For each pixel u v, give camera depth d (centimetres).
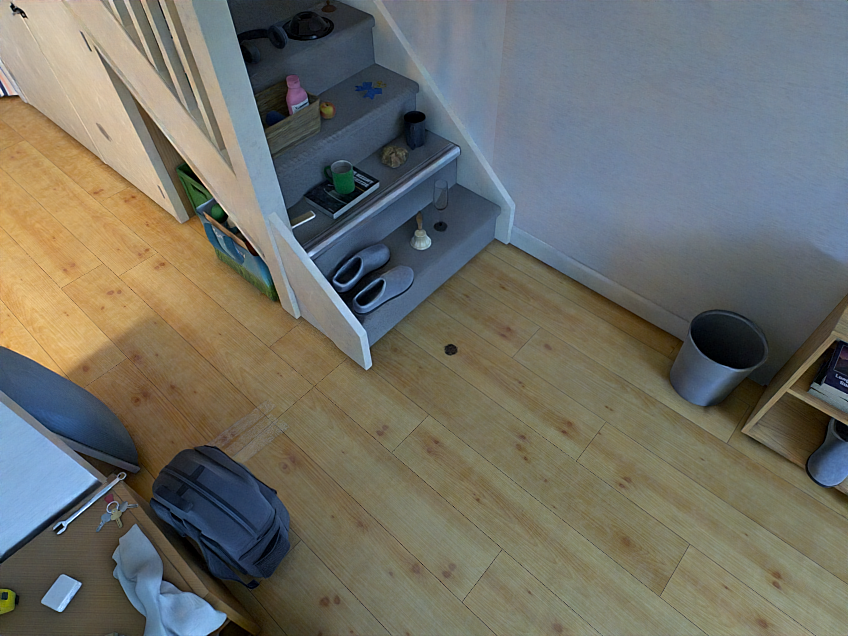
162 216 261.7
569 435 189.2
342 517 173.6
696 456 183.9
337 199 203.8
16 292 233.9
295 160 193.7
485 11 185.1
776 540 167.3
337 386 202.8
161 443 190.3
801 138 144.4
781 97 141.8
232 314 224.5
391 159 218.4
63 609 118.0
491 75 199.3
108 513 130.6
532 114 197.4
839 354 159.2
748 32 138.2
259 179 170.8
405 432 191.0
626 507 173.9
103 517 130.0
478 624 154.8
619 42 161.1
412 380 203.8
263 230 186.9
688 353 184.5
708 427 190.2
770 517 171.4
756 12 134.6
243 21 203.5
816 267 162.0
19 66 285.1
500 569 163.4
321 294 190.4
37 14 215.1
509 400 197.9
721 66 146.8
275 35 199.0
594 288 227.8
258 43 204.1
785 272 169.3
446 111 221.1
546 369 205.7
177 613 116.5
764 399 178.2
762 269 173.8
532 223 231.1
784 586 159.6
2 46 283.5
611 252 211.4
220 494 134.4
